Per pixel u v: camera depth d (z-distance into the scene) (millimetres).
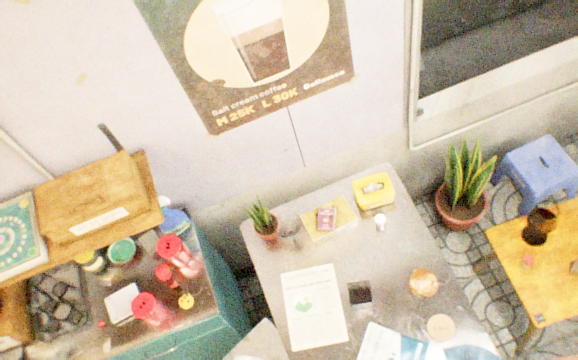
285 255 2171
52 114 1621
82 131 1719
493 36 3411
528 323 2611
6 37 1366
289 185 2418
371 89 2052
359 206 2215
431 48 3446
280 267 2151
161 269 2088
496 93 2380
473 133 2606
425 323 1965
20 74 1469
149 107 1734
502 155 2915
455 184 2458
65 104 1606
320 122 2113
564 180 2570
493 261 2772
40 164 1775
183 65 1637
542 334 2579
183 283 2122
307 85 1904
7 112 1558
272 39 1672
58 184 1729
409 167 2666
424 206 2968
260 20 1595
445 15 3259
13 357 2074
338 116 2121
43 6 1332
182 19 1499
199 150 1999
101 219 1710
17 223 1783
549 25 3380
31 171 1788
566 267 2210
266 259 2176
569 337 2554
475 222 2881
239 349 2132
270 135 2071
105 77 1575
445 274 2034
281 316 2062
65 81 1538
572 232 2270
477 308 2680
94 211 1661
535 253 2255
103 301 2142
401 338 1924
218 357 2492
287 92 1898
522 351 2560
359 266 2101
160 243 2078
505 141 2791
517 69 2390
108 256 2184
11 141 1632
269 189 2388
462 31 3435
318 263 2133
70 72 1519
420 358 1892
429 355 1914
